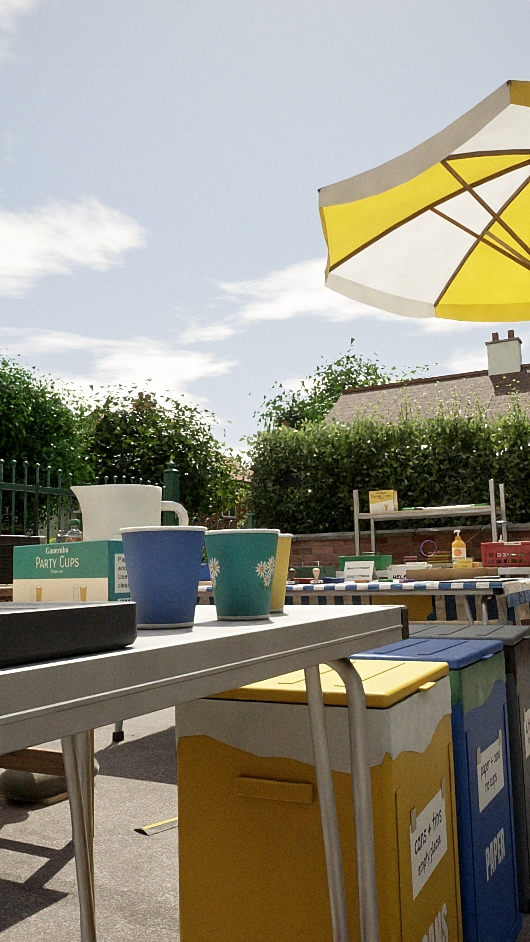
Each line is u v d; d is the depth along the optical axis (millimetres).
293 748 1093
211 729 1154
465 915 1355
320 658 744
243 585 773
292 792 1075
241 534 772
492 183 3354
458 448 7548
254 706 1127
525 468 7116
